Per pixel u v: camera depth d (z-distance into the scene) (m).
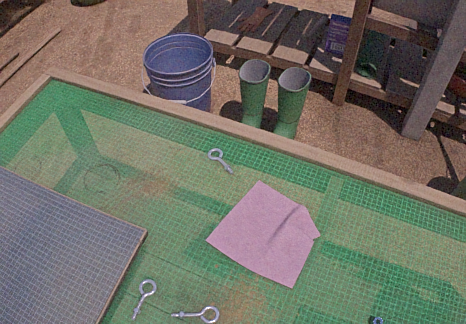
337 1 2.567
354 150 1.697
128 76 2.003
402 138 1.749
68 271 0.620
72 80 0.942
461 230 0.698
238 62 2.074
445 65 1.358
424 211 0.755
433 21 1.356
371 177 0.758
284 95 1.432
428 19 1.360
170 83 1.512
